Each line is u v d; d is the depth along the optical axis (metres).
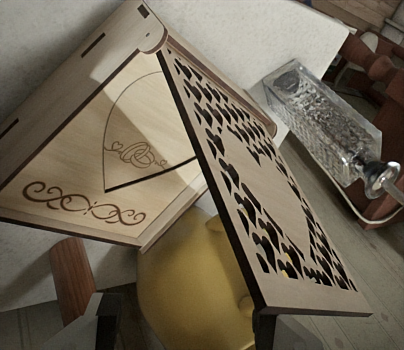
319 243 0.233
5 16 0.224
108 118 0.253
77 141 0.249
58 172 0.253
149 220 0.329
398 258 0.784
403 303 0.665
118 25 0.248
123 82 0.246
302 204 0.262
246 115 0.311
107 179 0.284
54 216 0.269
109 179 0.285
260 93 0.385
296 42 0.377
